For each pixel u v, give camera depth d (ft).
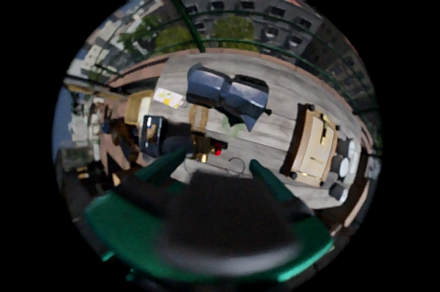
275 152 0.855
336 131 0.581
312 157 0.688
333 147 0.602
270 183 0.316
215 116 0.950
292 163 0.751
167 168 0.349
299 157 0.717
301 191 0.796
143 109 2.235
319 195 0.725
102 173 6.515
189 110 0.997
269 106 0.844
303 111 0.740
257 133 0.882
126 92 3.106
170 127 1.056
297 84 0.752
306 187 0.783
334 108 0.631
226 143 0.943
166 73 1.052
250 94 0.578
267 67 0.810
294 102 0.782
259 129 0.877
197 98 0.742
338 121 0.625
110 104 5.257
